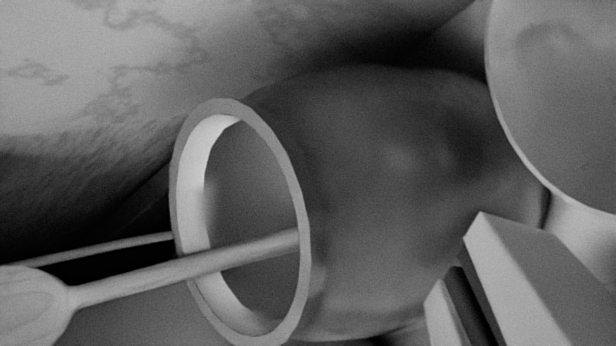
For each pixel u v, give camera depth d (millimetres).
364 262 381
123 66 409
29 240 759
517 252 75
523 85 400
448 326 80
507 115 400
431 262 398
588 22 393
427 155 395
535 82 399
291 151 370
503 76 401
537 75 399
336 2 421
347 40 475
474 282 79
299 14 420
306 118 389
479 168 411
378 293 391
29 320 424
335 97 400
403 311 409
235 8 390
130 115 474
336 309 390
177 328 686
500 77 401
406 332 567
